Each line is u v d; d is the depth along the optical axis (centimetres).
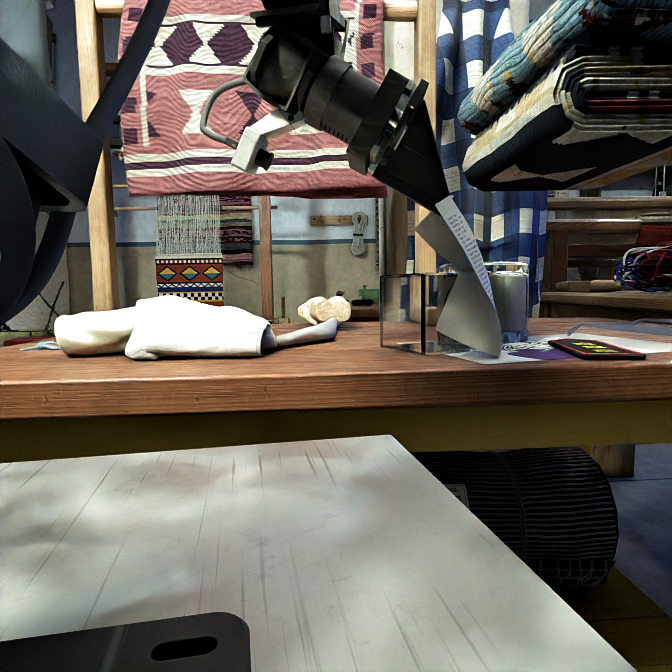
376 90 43.4
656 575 102.1
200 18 84.0
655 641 67.6
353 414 44.4
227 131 85.1
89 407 38.7
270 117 45.0
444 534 20.3
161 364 45.1
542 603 15.8
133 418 43.3
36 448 43.0
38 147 11.6
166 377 39.1
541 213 105.9
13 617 15.6
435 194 46.3
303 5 41.2
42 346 58.7
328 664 13.4
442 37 100.3
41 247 13.7
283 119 45.0
